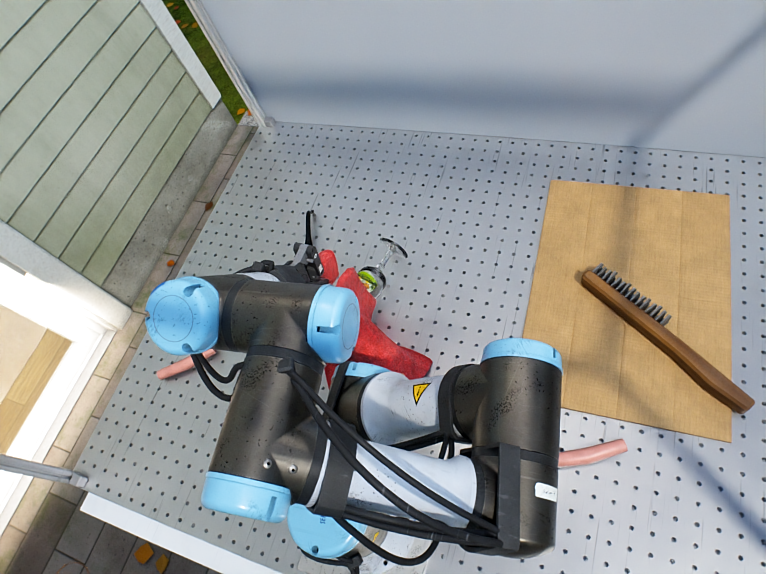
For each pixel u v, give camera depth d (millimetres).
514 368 444
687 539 635
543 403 431
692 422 696
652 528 649
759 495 640
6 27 1550
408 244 950
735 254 804
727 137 865
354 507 355
